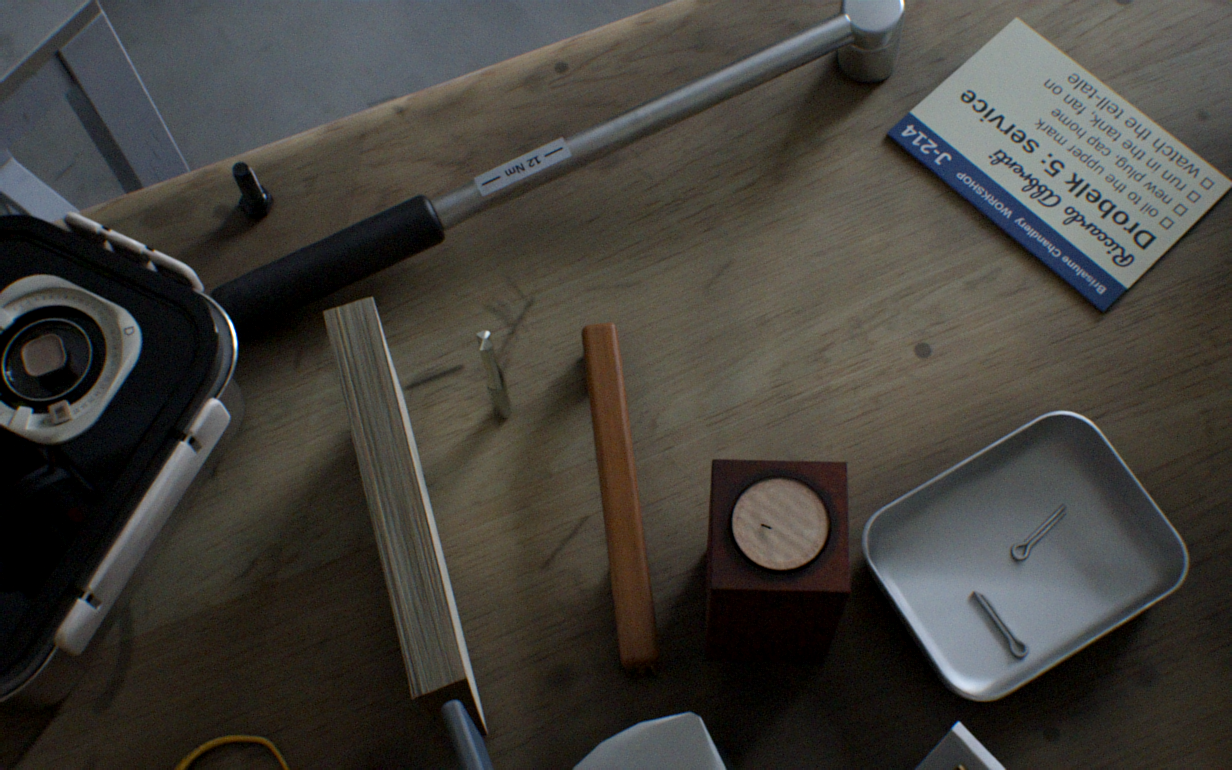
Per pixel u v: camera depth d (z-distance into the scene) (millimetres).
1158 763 689
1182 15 846
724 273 792
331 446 761
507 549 737
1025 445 740
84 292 708
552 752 699
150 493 666
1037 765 690
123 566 666
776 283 789
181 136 1903
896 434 754
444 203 778
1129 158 808
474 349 779
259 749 704
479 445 759
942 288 785
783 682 708
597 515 743
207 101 1922
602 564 733
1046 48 837
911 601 717
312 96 1920
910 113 823
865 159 816
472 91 841
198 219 814
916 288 785
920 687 705
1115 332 772
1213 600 717
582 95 837
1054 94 825
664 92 837
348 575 735
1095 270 783
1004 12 850
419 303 791
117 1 1987
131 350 695
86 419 682
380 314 789
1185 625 713
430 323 786
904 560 725
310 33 1958
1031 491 737
